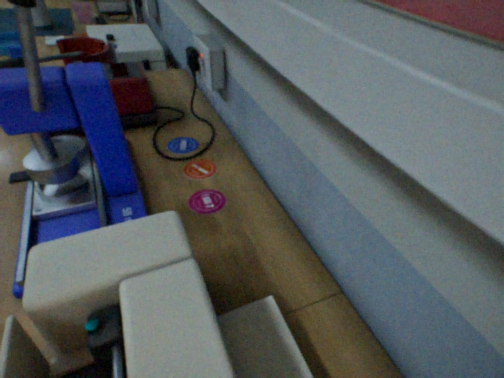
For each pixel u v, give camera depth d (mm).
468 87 54
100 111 490
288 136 524
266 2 103
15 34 1328
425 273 328
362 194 385
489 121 50
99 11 1590
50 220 543
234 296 465
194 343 280
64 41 858
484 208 54
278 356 369
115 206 570
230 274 492
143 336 284
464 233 280
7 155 700
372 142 73
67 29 1495
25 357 305
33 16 1425
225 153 734
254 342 379
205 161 708
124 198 586
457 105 54
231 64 690
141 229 374
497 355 284
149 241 361
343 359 408
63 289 319
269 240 543
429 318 340
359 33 75
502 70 59
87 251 350
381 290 398
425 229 314
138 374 263
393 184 337
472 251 278
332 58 79
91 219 546
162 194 623
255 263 508
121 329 322
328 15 86
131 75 743
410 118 63
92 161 665
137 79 737
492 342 285
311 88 90
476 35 70
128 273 334
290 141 521
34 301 311
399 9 86
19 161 687
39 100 443
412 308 358
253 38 117
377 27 79
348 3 96
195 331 287
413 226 327
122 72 746
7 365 272
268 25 105
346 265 455
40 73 432
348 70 75
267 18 105
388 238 363
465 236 280
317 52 84
